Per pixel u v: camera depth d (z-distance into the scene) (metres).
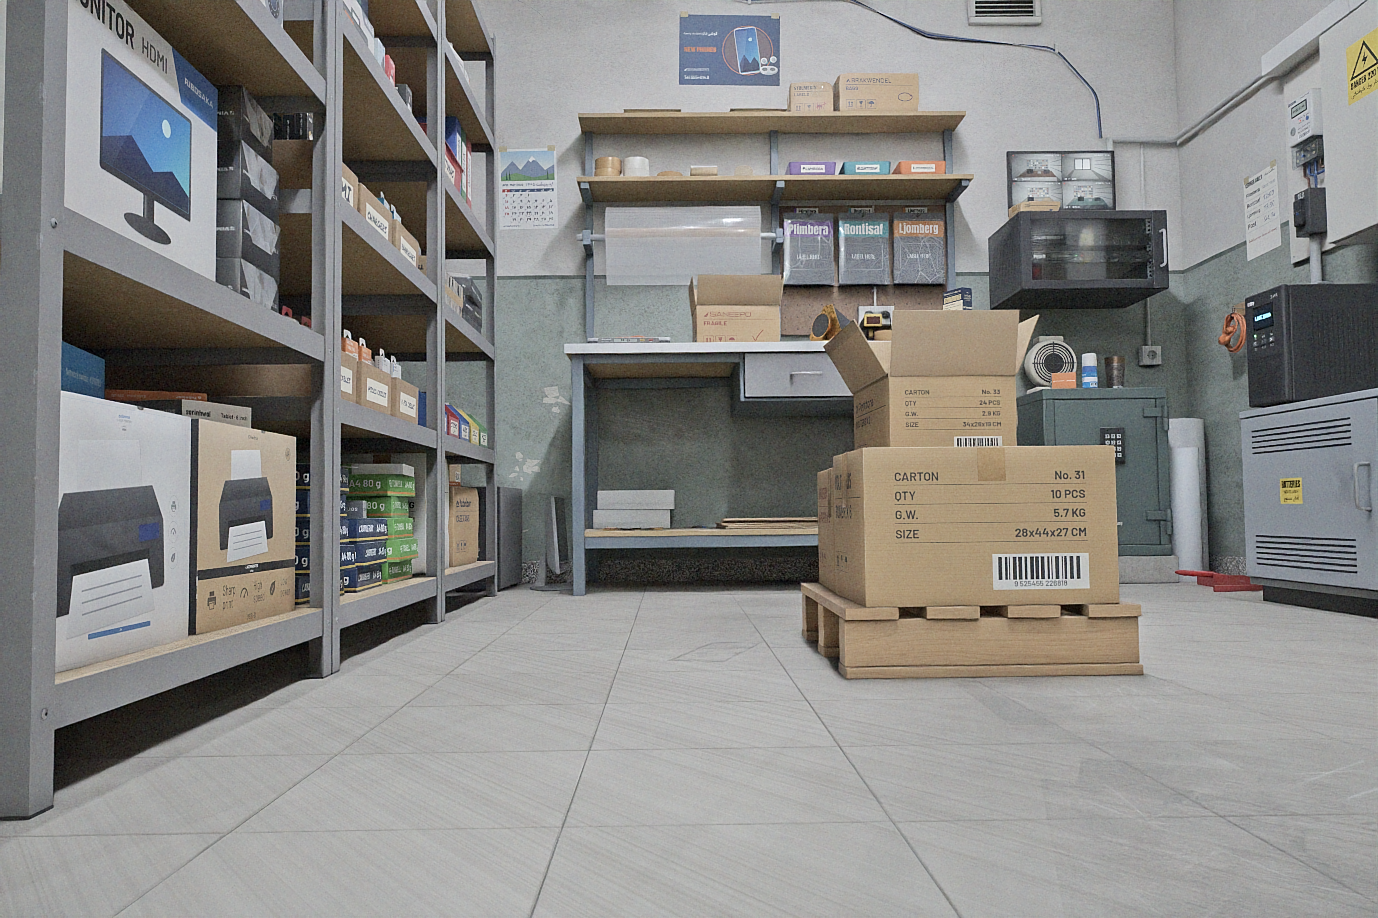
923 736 1.284
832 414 4.090
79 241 1.071
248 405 1.863
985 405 2.066
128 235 1.327
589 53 4.290
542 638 2.336
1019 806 0.979
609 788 1.060
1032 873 0.800
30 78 1.007
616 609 3.010
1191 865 0.813
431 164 2.751
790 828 0.919
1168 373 4.258
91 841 0.907
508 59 4.284
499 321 4.227
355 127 2.512
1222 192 3.969
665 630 2.465
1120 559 3.764
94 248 1.099
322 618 1.799
